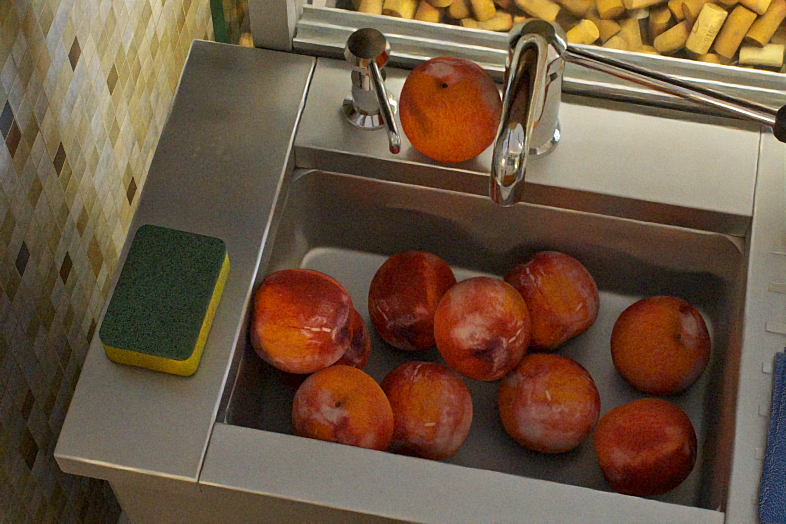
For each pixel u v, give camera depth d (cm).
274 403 115.6
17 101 112.7
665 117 111.7
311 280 104.8
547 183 108.9
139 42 140.5
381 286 113.4
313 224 119.6
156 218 107.8
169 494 108.4
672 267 115.2
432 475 97.5
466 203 113.1
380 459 98.1
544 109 105.4
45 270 124.9
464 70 105.3
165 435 99.2
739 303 106.6
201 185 109.2
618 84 113.0
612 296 119.9
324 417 103.1
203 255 102.4
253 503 98.8
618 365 112.7
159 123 151.7
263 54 115.2
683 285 117.1
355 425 102.7
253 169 109.8
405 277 112.6
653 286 118.2
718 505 99.6
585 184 108.7
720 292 115.2
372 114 111.0
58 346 131.5
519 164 88.0
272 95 113.2
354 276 121.3
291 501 97.1
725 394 106.1
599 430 108.0
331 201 116.7
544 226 113.7
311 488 97.1
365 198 115.4
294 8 114.5
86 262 135.5
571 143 110.6
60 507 139.7
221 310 103.9
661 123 111.4
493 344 106.7
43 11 115.0
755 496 96.3
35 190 119.6
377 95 103.7
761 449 97.9
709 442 110.9
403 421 107.9
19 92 112.8
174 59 153.3
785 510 94.6
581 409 108.4
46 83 118.2
